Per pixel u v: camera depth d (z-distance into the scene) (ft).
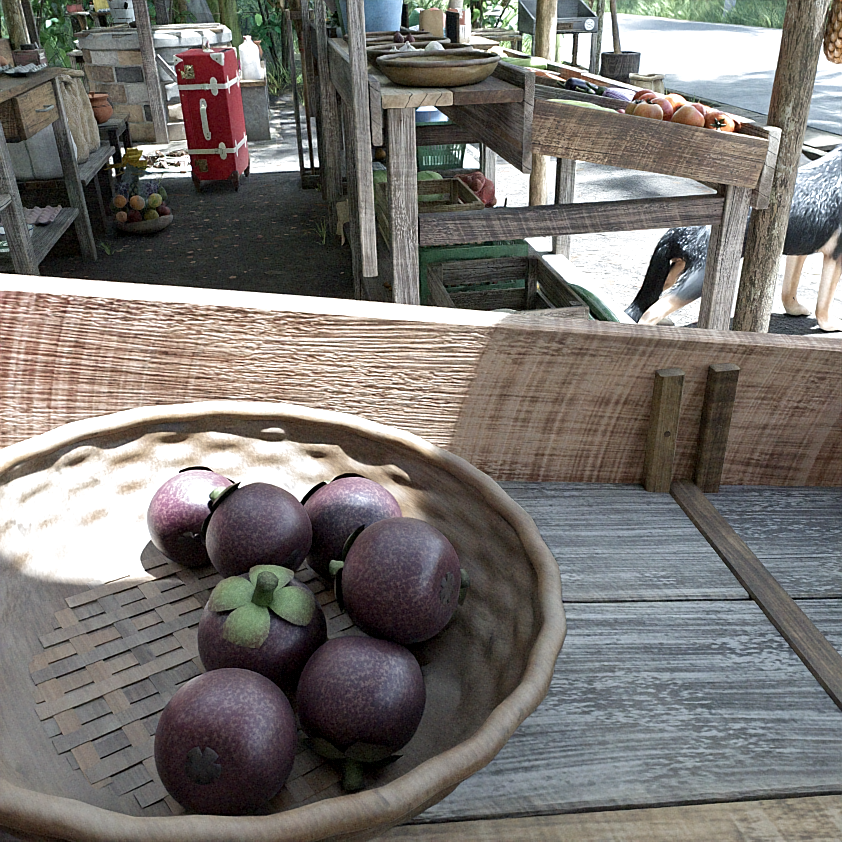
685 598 1.681
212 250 12.428
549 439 1.967
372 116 5.058
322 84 8.390
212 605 1.222
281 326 1.720
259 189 15.961
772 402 2.027
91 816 0.838
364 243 5.435
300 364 1.768
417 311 1.798
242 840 0.841
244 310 1.690
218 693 1.039
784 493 2.123
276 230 13.331
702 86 26.373
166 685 1.276
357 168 5.207
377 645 1.149
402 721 1.116
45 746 1.151
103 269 11.730
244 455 1.713
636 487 2.055
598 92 6.963
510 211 5.586
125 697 1.245
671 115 5.913
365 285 8.878
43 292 1.605
